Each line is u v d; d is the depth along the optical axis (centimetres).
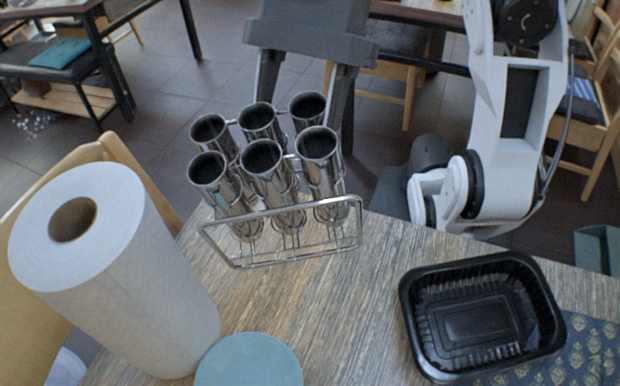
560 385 34.0
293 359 37.9
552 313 36.8
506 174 62.4
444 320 41.1
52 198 26.9
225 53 236.6
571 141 123.6
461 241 48.5
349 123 147.8
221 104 196.7
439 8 101.2
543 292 38.7
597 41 192.0
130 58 247.8
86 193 27.0
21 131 200.9
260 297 45.2
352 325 42.0
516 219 74.5
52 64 155.8
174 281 30.3
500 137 64.8
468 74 112.5
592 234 125.0
